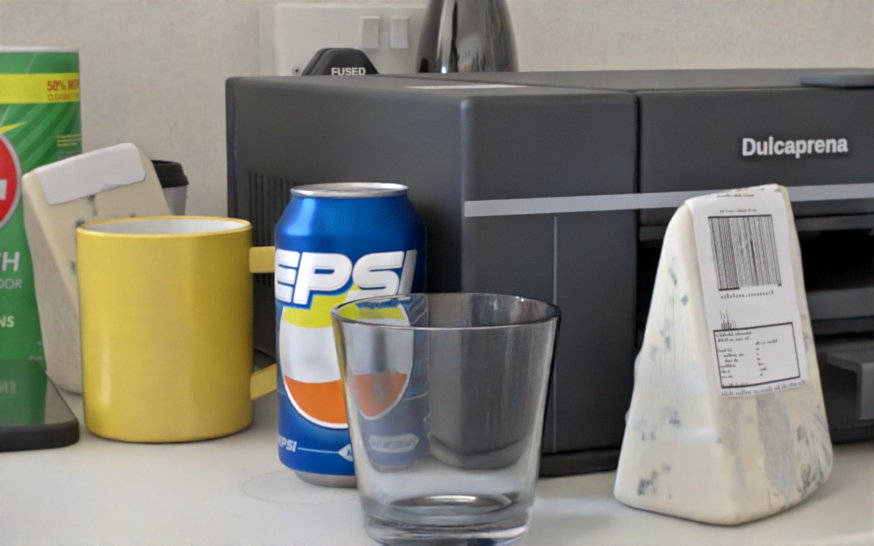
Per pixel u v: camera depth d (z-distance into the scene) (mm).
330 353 727
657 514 700
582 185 743
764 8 1351
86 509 712
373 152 814
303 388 734
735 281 693
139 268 808
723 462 675
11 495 734
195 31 1187
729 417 679
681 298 678
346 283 722
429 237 759
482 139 723
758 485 687
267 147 959
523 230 735
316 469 736
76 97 996
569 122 737
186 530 681
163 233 884
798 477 707
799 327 720
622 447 707
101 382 825
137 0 1170
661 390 689
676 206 760
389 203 732
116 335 816
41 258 902
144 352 814
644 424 696
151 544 663
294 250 729
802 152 781
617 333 757
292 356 736
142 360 814
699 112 760
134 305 811
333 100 859
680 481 688
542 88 800
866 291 787
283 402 746
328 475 735
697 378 674
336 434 731
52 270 899
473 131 721
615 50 1308
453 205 734
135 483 752
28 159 975
